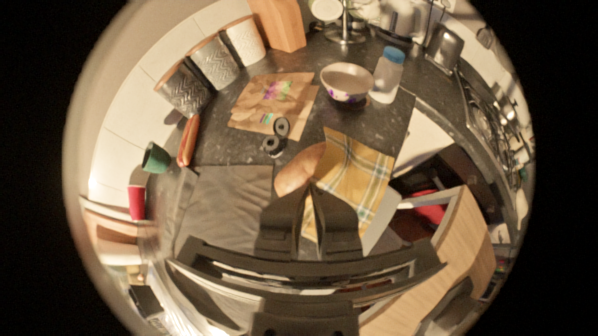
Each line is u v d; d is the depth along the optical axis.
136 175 0.253
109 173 0.135
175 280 0.163
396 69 0.149
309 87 0.261
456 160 0.234
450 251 0.102
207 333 0.106
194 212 0.219
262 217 0.070
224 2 0.164
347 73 0.224
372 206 0.170
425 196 0.272
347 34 0.313
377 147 0.199
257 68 0.332
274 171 0.217
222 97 0.316
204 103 0.305
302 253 0.171
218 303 0.148
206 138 0.275
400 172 0.546
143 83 0.159
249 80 0.316
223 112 0.291
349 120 0.223
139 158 0.250
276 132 0.214
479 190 0.174
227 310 0.141
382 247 0.651
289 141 0.229
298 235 0.096
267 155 0.229
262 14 0.230
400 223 0.868
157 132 0.285
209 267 0.057
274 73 0.305
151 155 0.206
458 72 0.201
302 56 0.316
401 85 0.231
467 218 0.108
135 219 0.199
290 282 0.061
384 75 0.171
